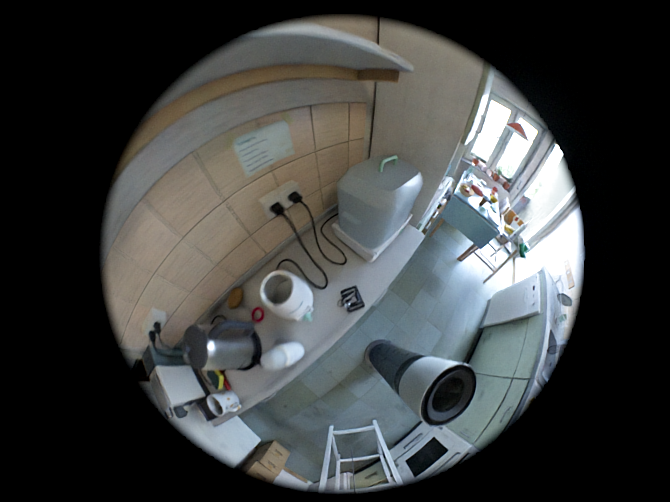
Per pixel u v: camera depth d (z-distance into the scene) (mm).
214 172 205
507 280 1296
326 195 556
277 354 252
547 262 612
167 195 138
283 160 322
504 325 696
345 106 301
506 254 1530
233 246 370
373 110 376
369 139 491
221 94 89
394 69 144
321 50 72
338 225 520
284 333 397
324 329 408
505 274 1349
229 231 330
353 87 255
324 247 556
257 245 449
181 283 257
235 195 285
